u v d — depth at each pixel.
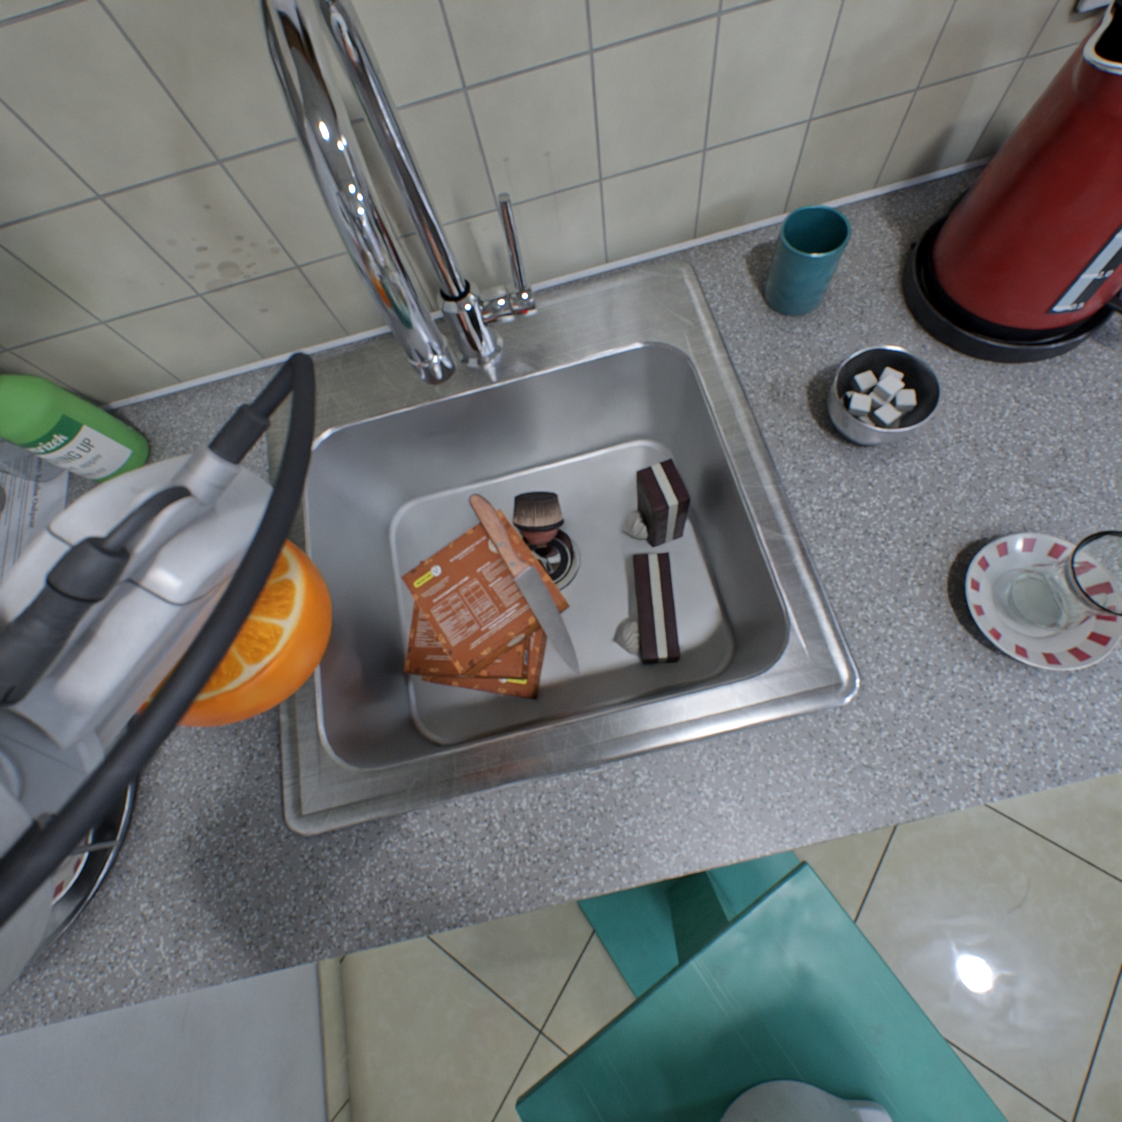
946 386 0.501
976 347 0.495
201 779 0.467
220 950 0.423
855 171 0.551
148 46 0.345
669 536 0.642
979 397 0.494
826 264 0.483
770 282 0.530
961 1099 0.434
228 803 0.458
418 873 0.423
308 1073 1.043
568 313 0.577
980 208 0.442
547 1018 1.129
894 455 0.486
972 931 1.090
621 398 0.627
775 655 0.452
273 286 0.521
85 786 0.073
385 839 0.434
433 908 0.414
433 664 0.574
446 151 0.444
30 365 0.541
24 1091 0.620
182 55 0.353
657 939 1.138
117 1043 0.728
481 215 0.503
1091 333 0.478
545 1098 0.466
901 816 0.397
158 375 0.588
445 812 0.435
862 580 0.454
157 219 0.442
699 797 0.417
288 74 0.205
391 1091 1.120
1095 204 0.380
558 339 0.568
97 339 0.531
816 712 0.426
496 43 0.385
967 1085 0.437
